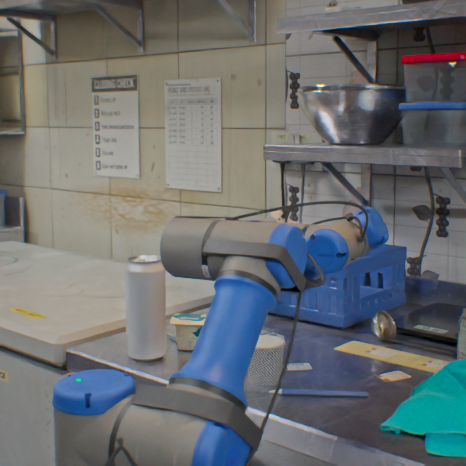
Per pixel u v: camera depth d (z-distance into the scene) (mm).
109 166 2222
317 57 1703
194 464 707
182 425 734
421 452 874
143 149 2122
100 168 2251
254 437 770
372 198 1644
